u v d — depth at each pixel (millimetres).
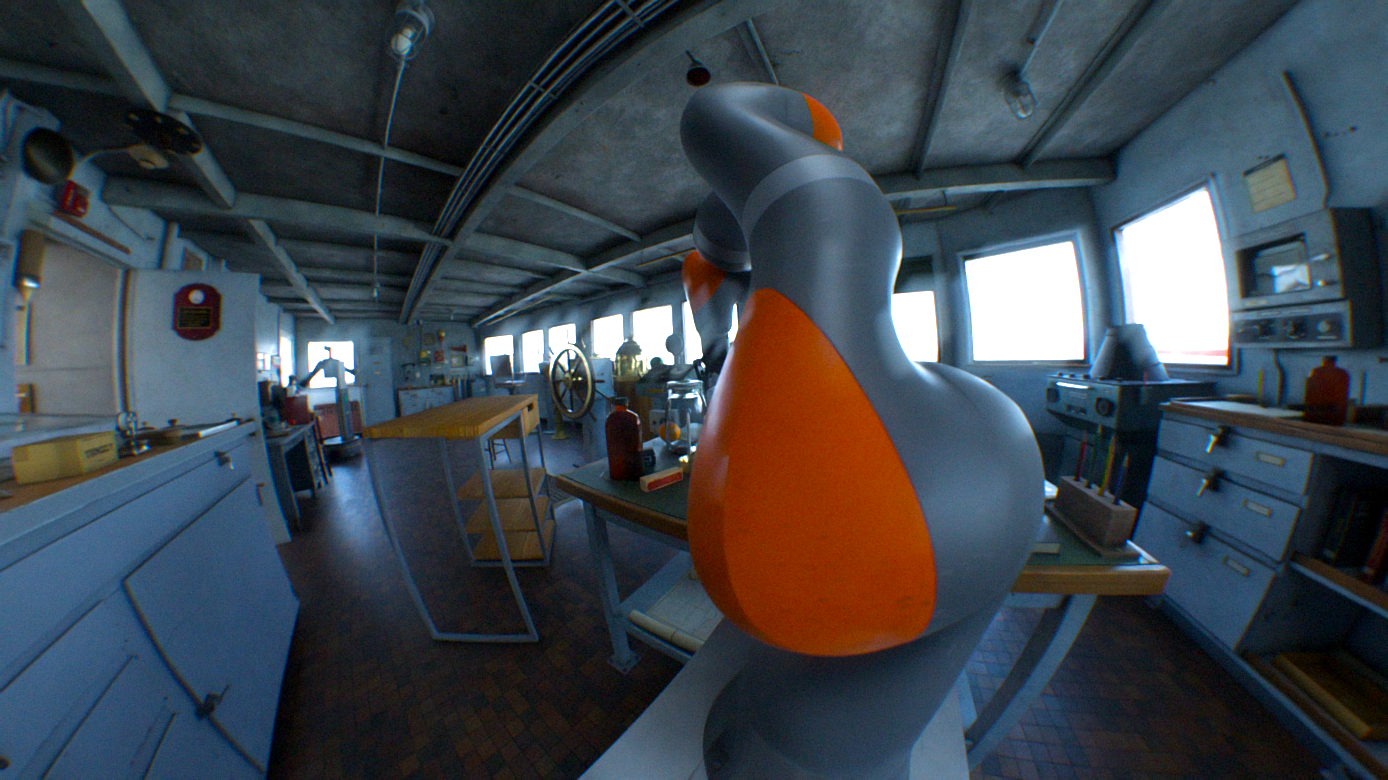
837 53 606
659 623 676
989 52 359
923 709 70
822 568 77
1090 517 142
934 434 78
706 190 1764
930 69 535
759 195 192
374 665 449
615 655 744
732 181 224
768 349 125
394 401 4130
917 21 381
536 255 2438
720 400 141
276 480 876
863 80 697
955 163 1004
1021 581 158
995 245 1255
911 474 75
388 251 1739
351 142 631
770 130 185
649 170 1507
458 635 708
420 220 1502
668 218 2190
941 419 80
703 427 153
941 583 60
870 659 106
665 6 450
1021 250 1103
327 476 1832
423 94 614
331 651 409
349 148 636
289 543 802
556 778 304
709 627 682
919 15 360
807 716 100
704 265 600
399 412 4205
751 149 195
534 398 1658
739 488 105
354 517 1323
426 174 1082
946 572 60
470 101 738
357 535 1144
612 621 717
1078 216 704
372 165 842
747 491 102
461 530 1187
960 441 74
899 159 1135
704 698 227
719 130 214
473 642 713
